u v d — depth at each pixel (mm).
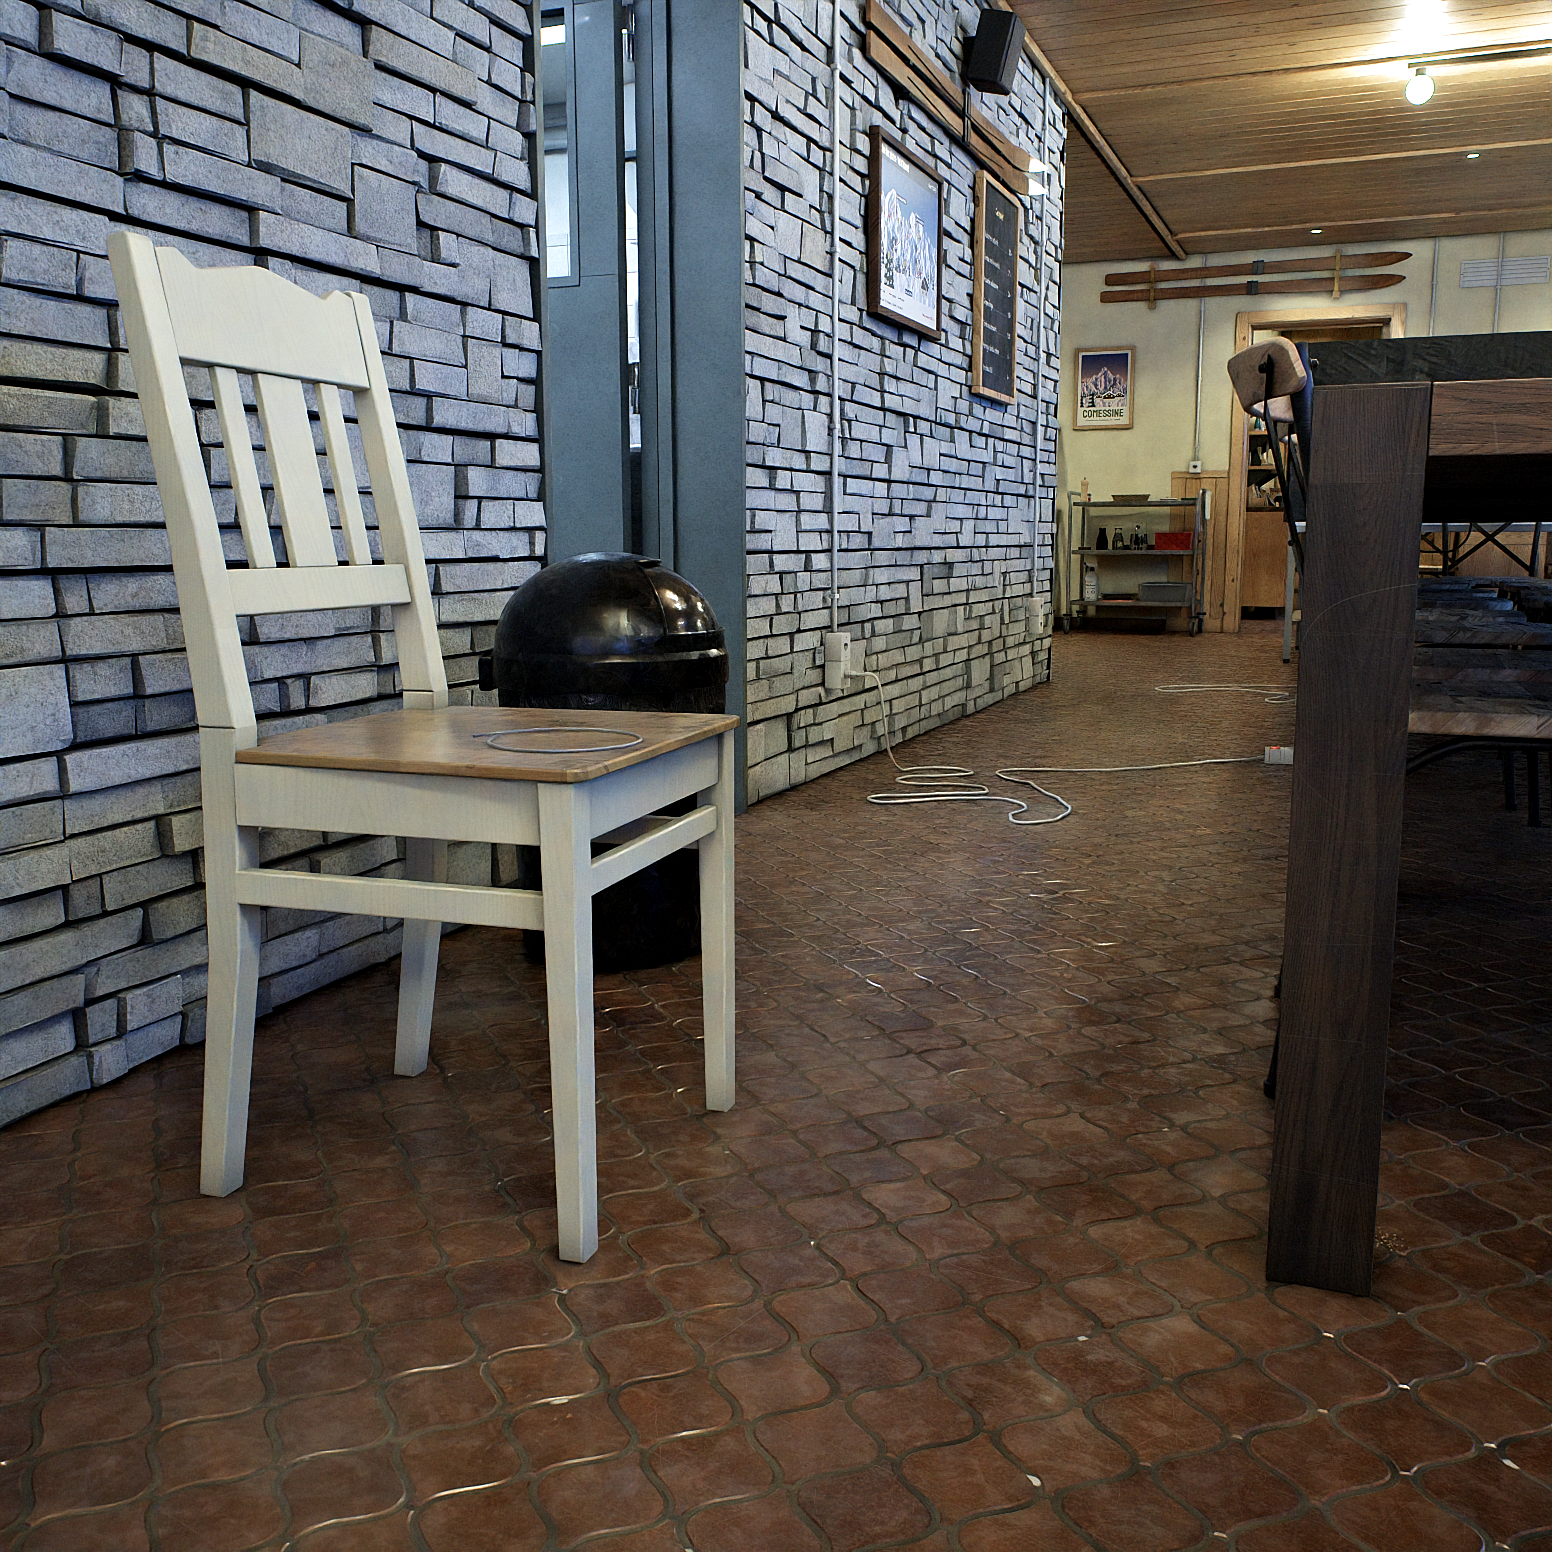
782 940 2415
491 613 2481
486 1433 1086
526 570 2594
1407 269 9415
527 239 2531
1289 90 6260
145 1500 1011
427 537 2313
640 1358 1185
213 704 1387
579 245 3413
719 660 2245
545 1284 1303
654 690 2152
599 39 3321
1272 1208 1296
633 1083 1782
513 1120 1671
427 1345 1204
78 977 1724
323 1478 1035
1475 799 3691
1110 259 10062
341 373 1628
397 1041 1803
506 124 2472
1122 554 10349
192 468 1372
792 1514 995
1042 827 3347
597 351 3436
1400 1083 1778
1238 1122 1659
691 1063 1853
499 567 2496
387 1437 1084
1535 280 9151
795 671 3816
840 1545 964
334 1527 985
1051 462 6575
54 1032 1721
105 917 1778
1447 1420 1101
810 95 3679
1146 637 9669
